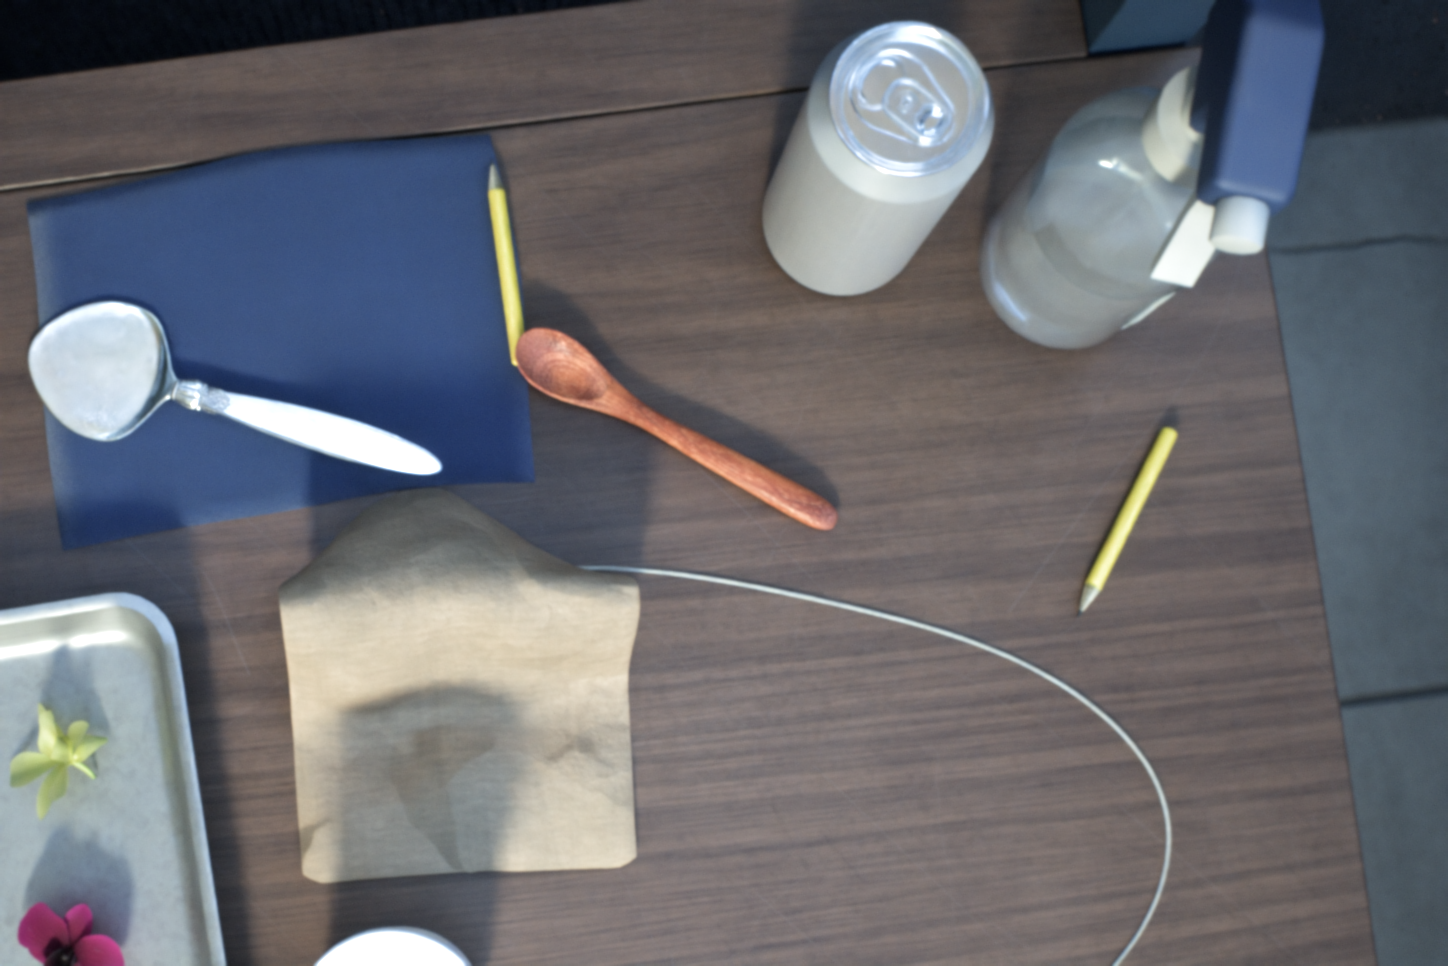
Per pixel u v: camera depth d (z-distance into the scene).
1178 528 0.851
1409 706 1.578
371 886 0.844
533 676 0.833
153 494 0.856
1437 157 1.612
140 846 0.845
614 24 0.871
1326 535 1.589
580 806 0.835
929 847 0.842
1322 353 1.601
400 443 0.852
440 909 0.843
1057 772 0.844
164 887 0.843
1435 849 1.569
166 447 0.858
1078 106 0.866
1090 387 0.856
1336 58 1.619
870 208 0.730
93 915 0.843
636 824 0.845
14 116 0.871
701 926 0.841
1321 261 1.606
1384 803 1.573
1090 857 0.841
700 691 0.849
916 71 0.712
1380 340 1.601
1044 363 0.857
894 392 0.857
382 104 0.870
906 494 0.854
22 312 0.865
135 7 1.011
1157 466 0.846
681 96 0.868
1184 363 0.857
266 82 0.871
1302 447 1.595
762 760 0.846
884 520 0.853
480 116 0.869
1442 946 1.563
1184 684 0.846
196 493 0.856
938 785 0.844
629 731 0.846
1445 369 1.598
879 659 0.849
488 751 0.841
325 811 0.840
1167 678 0.847
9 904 0.843
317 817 0.841
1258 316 0.858
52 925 0.825
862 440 0.856
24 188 0.872
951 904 0.841
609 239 0.864
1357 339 1.601
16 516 0.858
